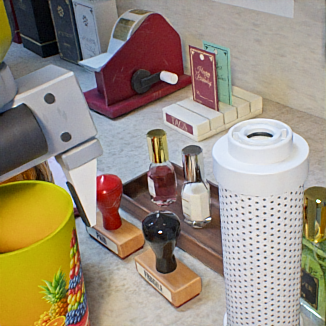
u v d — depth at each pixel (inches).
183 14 32.40
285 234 12.52
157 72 30.62
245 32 28.89
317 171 22.96
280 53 27.52
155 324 16.57
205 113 26.58
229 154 12.26
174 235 16.43
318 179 22.44
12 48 41.63
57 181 23.34
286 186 11.71
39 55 39.36
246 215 12.25
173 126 27.35
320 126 26.31
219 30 30.44
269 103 29.04
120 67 28.80
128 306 17.32
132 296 17.68
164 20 29.72
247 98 27.60
